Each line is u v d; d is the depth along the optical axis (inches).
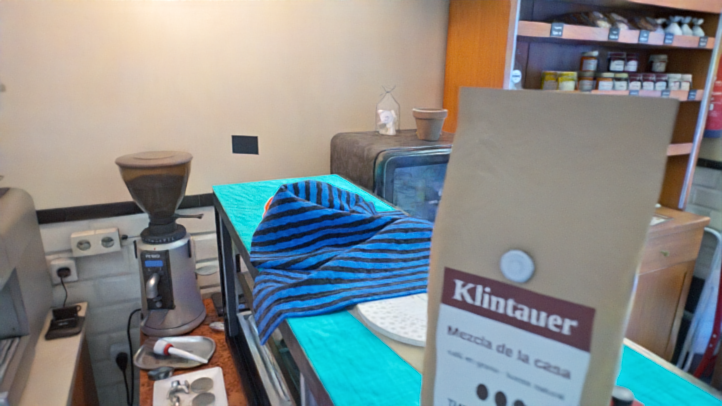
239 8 56.85
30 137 51.12
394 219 32.87
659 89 78.43
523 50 76.73
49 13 48.79
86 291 58.16
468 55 66.25
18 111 49.98
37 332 46.08
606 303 11.10
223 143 60.54
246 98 60.23
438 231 13.73
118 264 58.95
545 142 12.52
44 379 43.81
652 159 11.07
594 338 11.32
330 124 66.31
